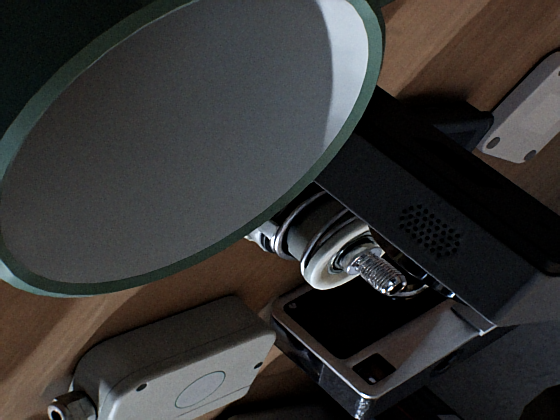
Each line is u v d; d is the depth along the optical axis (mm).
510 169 560
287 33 210
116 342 423
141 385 417
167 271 207
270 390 588
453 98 454
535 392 705
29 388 415
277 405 615
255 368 473
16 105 148
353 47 196
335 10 190
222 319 449
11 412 421
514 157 523
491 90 471
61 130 229
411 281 490
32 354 397
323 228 334
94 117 232
